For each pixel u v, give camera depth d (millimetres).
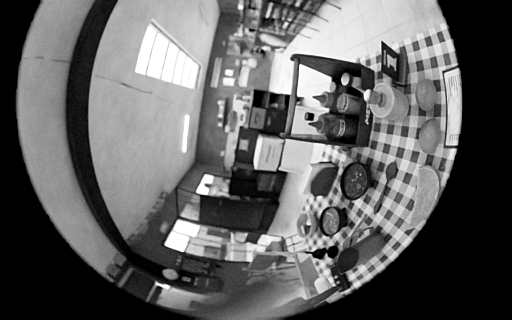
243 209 2291
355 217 199
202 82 5293
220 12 5568
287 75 3594
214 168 5388
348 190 249
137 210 1569
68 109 554
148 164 2177
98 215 559
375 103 174
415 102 123
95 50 721
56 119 422
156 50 2378
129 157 1630
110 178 1136
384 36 623
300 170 739
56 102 425
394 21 452
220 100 5594
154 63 2423
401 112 147
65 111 549
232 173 2789
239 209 2292
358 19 931
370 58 288
